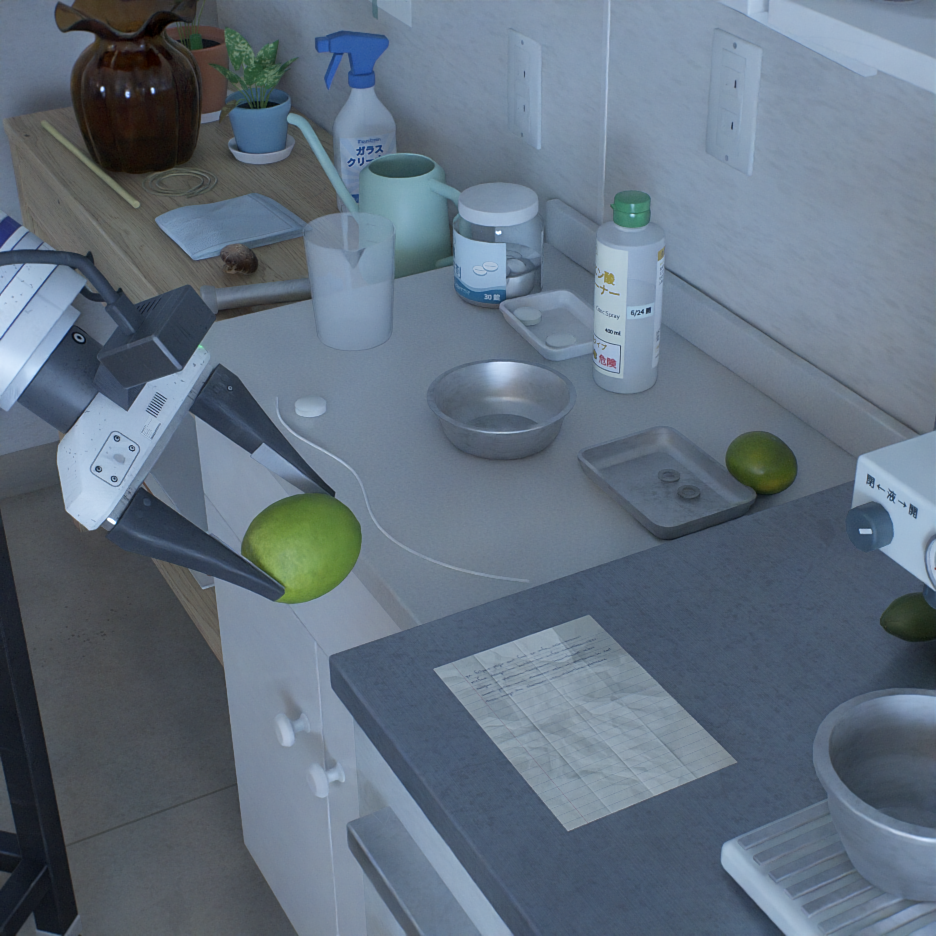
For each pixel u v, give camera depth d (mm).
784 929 920
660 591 1212
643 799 1028
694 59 1555
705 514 1352
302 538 865
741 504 1365
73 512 828
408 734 1082
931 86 965
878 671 1131
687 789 1035
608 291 1512
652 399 1556
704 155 1581
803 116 1434
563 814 1017
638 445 1469
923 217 1334
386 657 1151
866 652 1149
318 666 1583
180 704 2425
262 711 1816
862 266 1417
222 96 2441
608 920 945
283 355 1640
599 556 1338
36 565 2730
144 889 2117
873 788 970
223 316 1893
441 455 1475
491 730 1084
